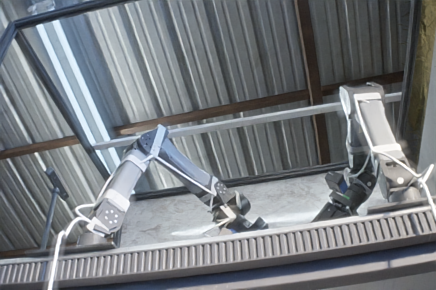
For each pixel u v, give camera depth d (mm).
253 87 3513
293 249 699
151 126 3645
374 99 1038
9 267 782
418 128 3401
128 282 763
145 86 3531
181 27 3247
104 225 930
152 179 4106
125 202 1013
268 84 3526
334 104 1862
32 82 3538
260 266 718
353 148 1216
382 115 1003
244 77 3466
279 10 3156
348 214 1178
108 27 3256
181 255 736
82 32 3281
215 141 3813
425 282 859
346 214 1172
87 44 3335
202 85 3518
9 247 4688
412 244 688
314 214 2020
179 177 1251
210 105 3618
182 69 3461
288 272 717
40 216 4388
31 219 4421
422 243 698
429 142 2798
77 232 4501
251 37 3278
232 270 725
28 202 4288
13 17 3214
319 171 2154
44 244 1427
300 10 2871
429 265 688
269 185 2175
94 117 3483
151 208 2228
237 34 3268
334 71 3418
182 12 3186
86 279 740
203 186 1250
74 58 3293
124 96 3586
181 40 3306
